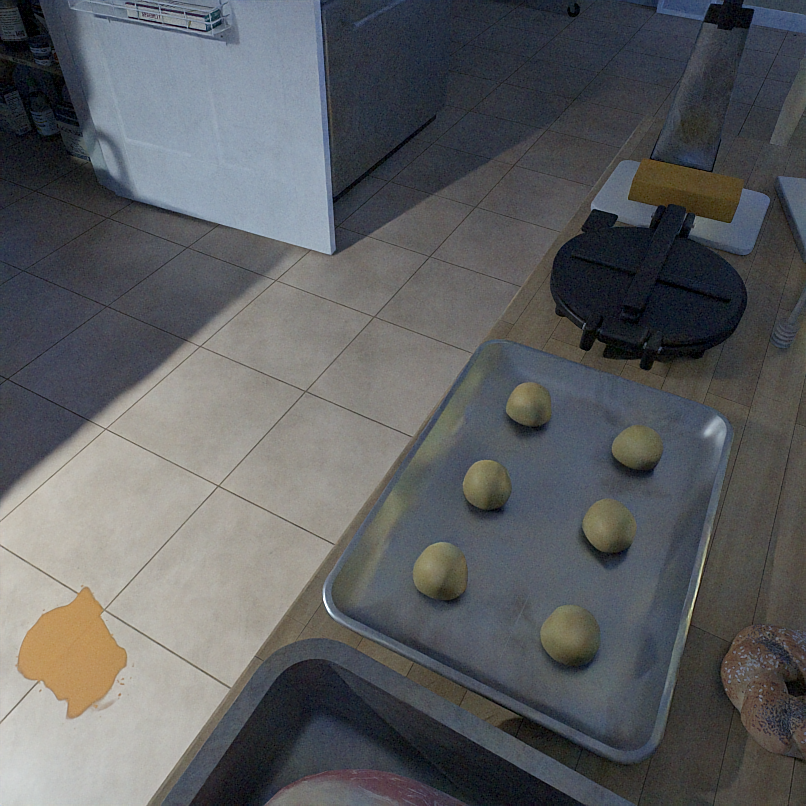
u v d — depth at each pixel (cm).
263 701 40.2
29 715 133.0
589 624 46.7
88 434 182.1
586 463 60.5
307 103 202.5
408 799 33.2
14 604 148.7
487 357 67.7
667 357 70.4
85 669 139.3
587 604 51.3
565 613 47.3
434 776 42.6
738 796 42.7
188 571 154.9
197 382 196.0
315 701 44.5
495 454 61.1
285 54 195.1
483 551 54.3
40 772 126.2
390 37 245.0
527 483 58.9
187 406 189.6
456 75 349.9
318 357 204.0
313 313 218.0
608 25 404.2
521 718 45.7
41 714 133.2
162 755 128.5
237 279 229.5
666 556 54.1
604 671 47.9
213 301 221.3
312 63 193.5
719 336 69.4
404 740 42.4
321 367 201.1
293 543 160.3
